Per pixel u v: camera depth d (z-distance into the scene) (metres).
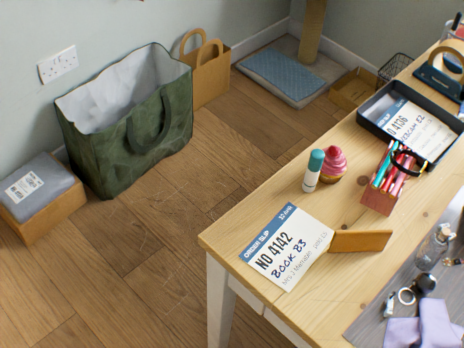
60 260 1.594
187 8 1.857
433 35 1.881
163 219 1.726
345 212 0.866
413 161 0.873
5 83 1.433
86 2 1.484
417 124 1.010
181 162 1.897
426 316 0.718
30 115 1.591
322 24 2.138
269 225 0.838
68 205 1.676
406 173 0.846
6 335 1.408
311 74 2.229
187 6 1.850
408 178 0.924
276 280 0.772
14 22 1.328
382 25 2.047
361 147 0.969
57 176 1.614
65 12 1.447
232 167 1.894
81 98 1.661
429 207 0.881
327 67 2.279
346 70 2.274
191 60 2.014
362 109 1.009
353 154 0.956
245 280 0.775
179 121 1.812
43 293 1.512
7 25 1.315
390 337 0.711
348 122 1.013
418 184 0.916
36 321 1.448
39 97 1.576
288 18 2.419
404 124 1.007
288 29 2.473
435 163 0.906
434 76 1.083
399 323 0.724
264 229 0.832
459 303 0.754
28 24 1.369
